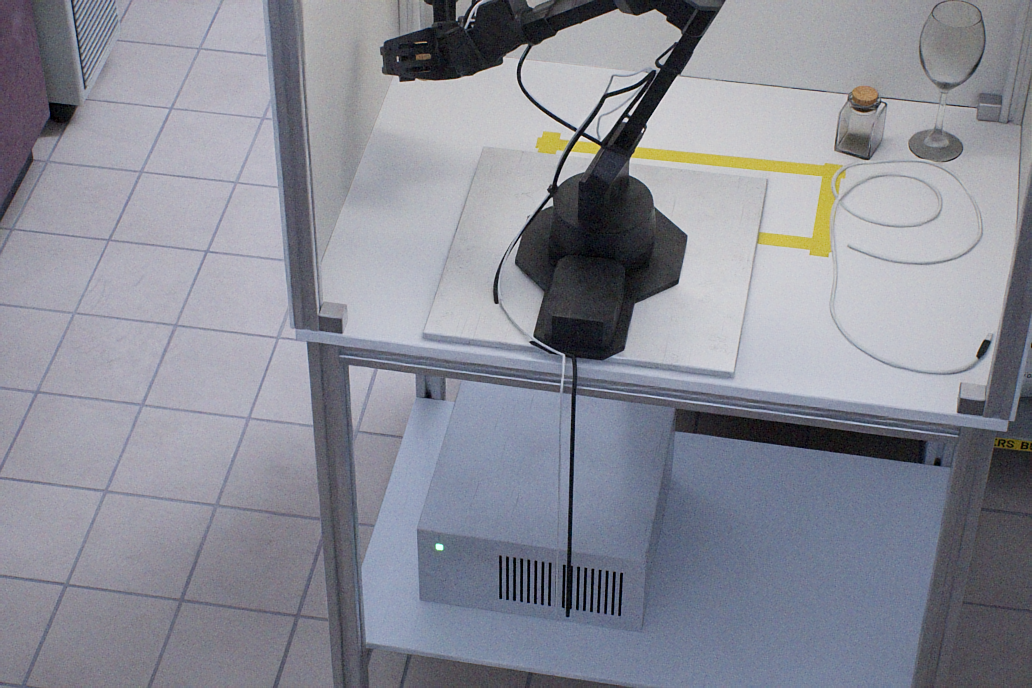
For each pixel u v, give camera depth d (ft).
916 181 9.792
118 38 15.516
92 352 13.179
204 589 11.832
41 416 12.786
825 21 10.030
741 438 12.659
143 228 14.014
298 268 8.873
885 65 10.123
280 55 8.198
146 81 15.150
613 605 10.526
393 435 12.678
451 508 10.531
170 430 12.704
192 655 11.505
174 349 13.198
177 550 12.034
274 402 12.871
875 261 9.400
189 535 12.114
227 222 14.058
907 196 9.716
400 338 9.051
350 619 10.276
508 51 8.955
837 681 10.412
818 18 10.027
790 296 9.238
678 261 9.297
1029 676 11.412
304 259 8.838
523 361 8.972
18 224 14.041
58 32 14.226
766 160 9.901
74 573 11.915
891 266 9.377
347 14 9.308
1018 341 8.434
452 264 9.329
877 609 10.732
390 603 10.756
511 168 9.800
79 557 12.003
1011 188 9.755
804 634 10.618
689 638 10.599
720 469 11.412
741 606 10.744
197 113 14.888
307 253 8.808
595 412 11.003
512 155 9.868
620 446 10.831
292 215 8.693
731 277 9.268
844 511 11.200
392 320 9.130
